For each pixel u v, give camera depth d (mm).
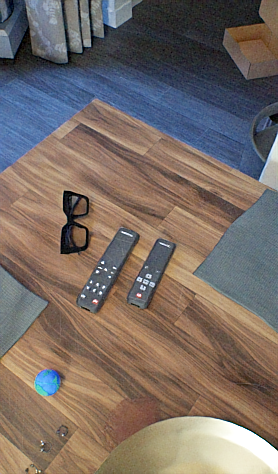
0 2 2149
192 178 972
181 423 638
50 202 920
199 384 715
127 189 948
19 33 2452
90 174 969
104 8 2628
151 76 2417
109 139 1034
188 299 802
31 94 2298
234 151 2105
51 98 2285
